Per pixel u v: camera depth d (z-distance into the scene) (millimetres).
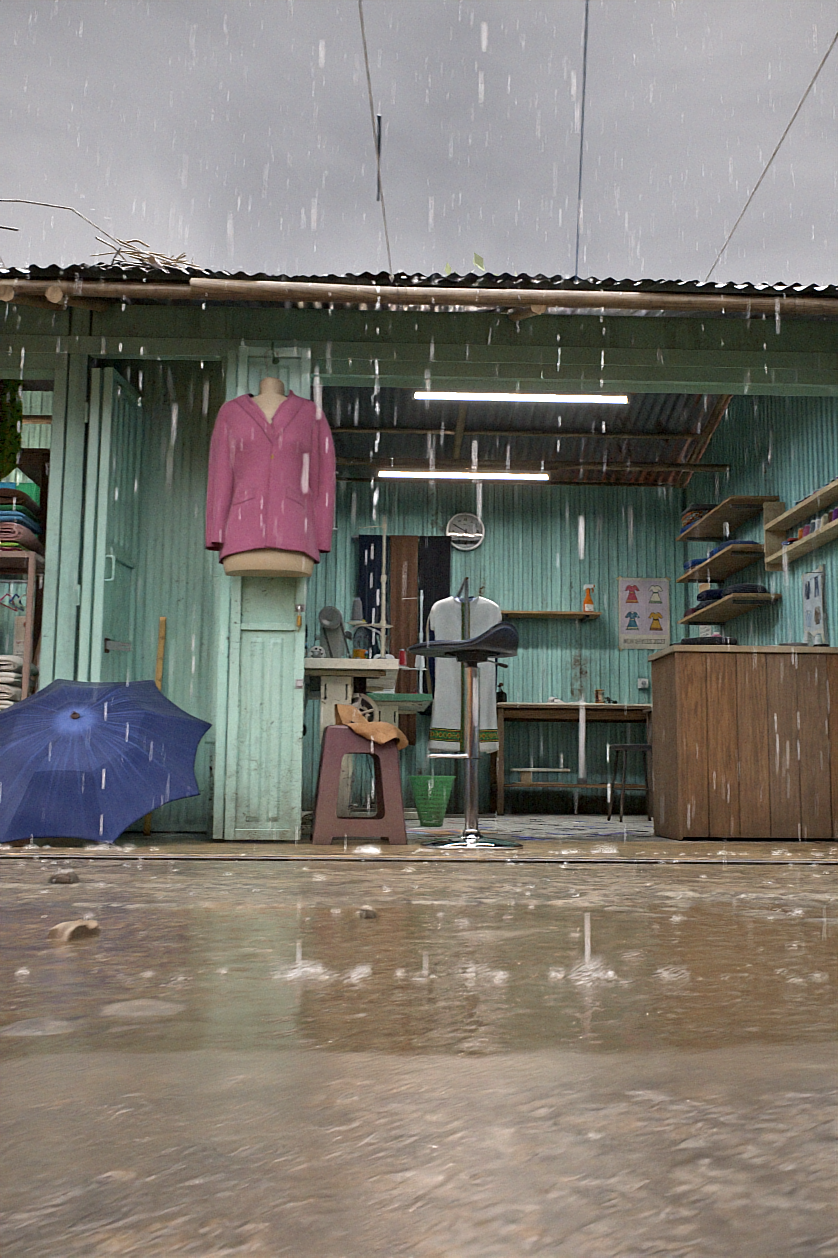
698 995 1609
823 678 5371
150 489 5666
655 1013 1479
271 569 4619
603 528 9591
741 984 1701
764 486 7703
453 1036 1331
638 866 3849
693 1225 756
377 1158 884
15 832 4324
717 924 2398
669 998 1583
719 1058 1226
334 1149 904
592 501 9616
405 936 2186
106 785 4414
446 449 9344
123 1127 955
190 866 3703
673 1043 1302
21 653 8114
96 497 5174
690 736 5318
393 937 2164
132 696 4791
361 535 9383
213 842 4754
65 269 4515
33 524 5285
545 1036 1337
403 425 8986
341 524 9518
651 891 2961
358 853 4152
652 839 5345
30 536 5180
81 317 5312
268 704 4791
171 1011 1443
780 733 5335
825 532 6336
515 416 8888
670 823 5404
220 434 4735
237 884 3022
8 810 4365
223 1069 1154
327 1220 759
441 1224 753
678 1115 1003
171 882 3054
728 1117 1002
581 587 9524
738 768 5312
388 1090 1075
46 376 5316
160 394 5726
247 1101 1036
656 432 9095
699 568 8116
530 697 9389
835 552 6504
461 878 3332
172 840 4872
